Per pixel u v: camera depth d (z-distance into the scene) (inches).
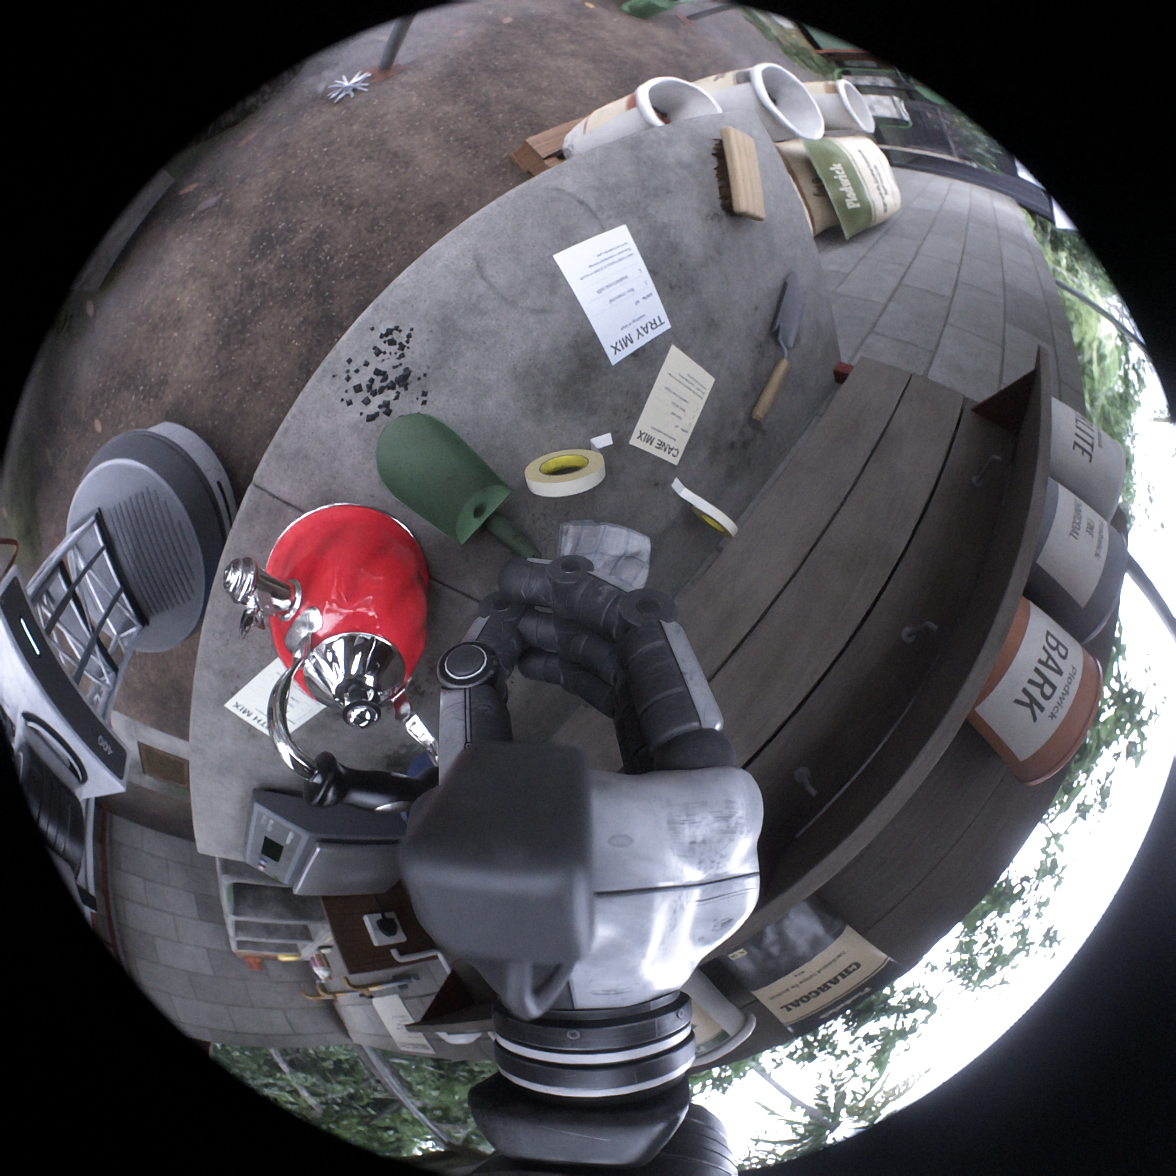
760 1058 48.86
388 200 18.23
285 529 10.28
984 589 10.63
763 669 19.54
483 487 14.34
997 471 12.94
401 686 11.19
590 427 15.90
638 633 5.09
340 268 20.99
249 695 11.97
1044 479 6.31
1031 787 6.70
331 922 17.23
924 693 12.46
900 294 22.90
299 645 7.76
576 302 11.92
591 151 7.18
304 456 9.64
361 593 9.46
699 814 2.89
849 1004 5.63
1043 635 6.05
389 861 19.03
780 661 19.13
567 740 24.99
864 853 11.94
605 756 22.92
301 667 7.48
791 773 16.31
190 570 19.16
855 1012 53.14
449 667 5.80
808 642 18.55
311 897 27.67
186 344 13.79
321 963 30.44
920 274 21.26
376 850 17.49
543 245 9.68
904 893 9.27
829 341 21.90
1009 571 7.55
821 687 17.21
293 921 22.14
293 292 19.46
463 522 14.10
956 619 13.41
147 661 23.52
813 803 14.90
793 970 8.16
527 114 15.56
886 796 8.01
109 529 10.62
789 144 17.86
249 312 17.41
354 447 10.67
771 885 10.22
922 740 8.38
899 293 23.01
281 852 14.22
